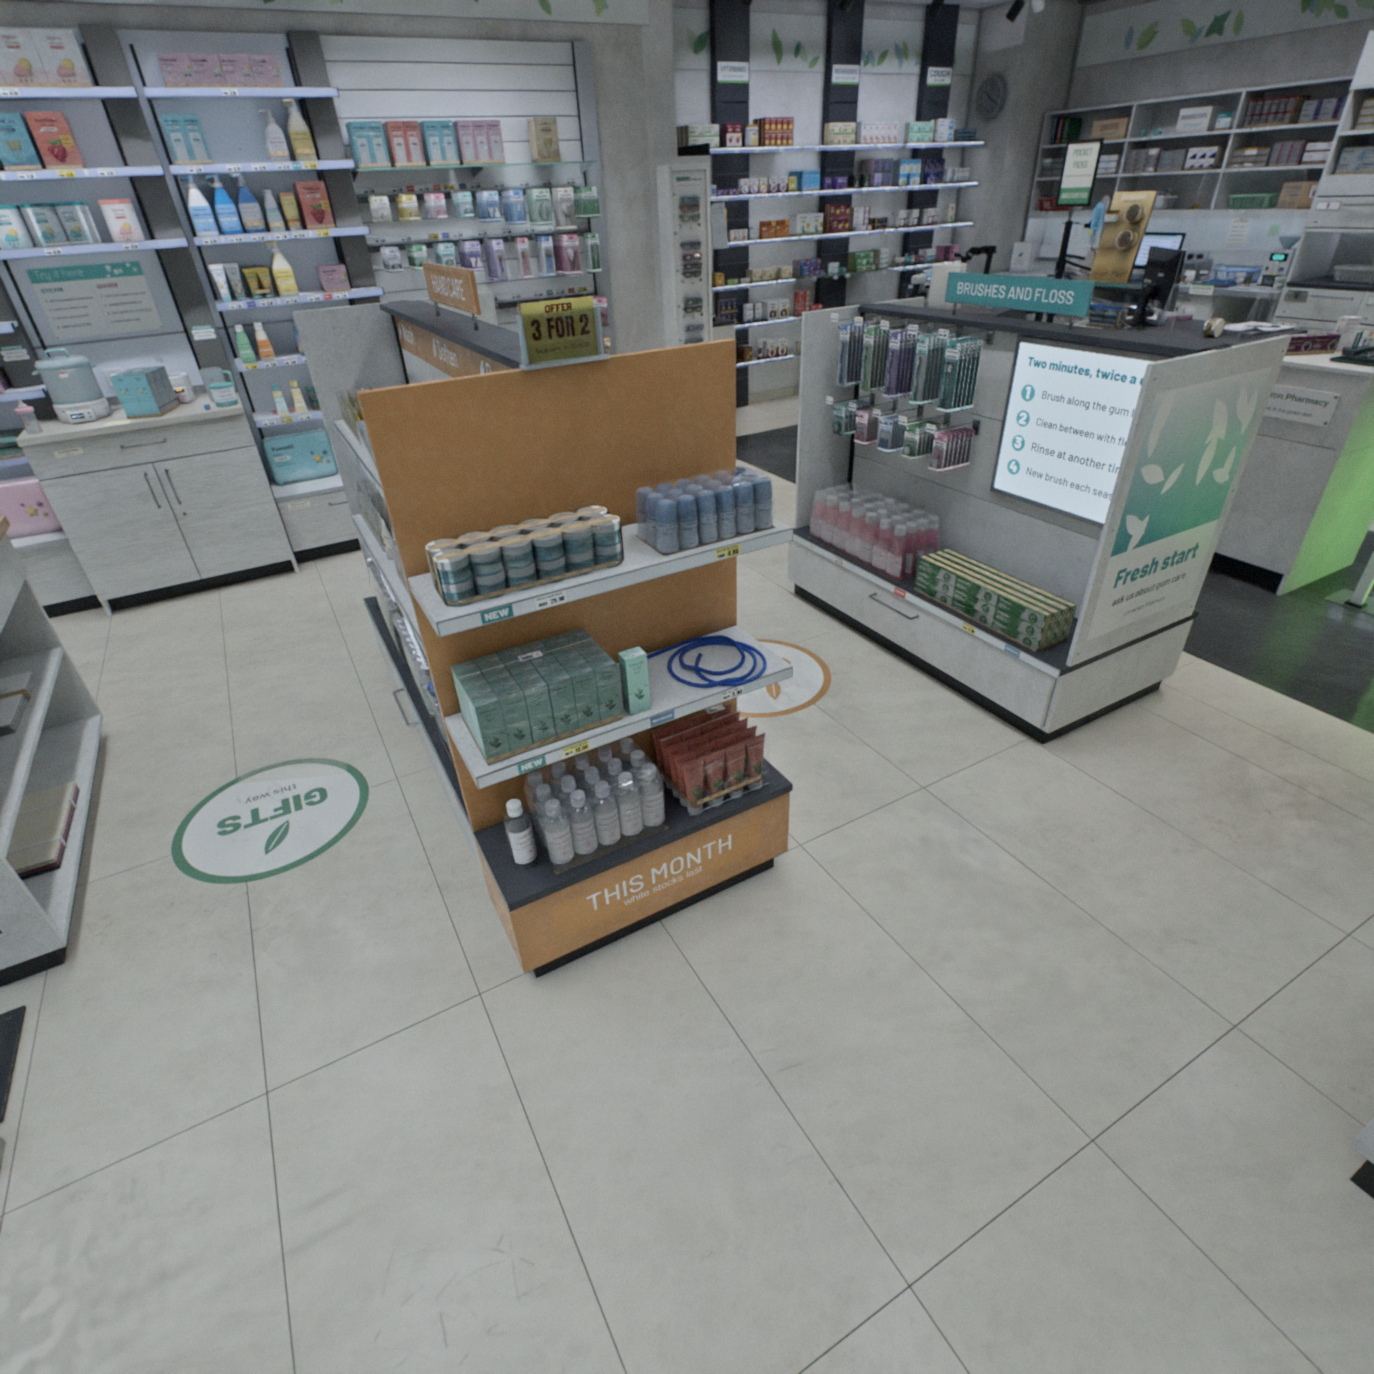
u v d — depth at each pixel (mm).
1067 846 2251
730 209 6128
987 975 1899
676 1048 1775
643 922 2060
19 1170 1608
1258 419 2333
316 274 4055
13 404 3702
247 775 2718
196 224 3555
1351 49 5038
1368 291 4854
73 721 2884
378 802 2562
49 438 3412
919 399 2831
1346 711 2739
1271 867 2148
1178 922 2006
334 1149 1617
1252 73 5528
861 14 5921
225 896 2237
